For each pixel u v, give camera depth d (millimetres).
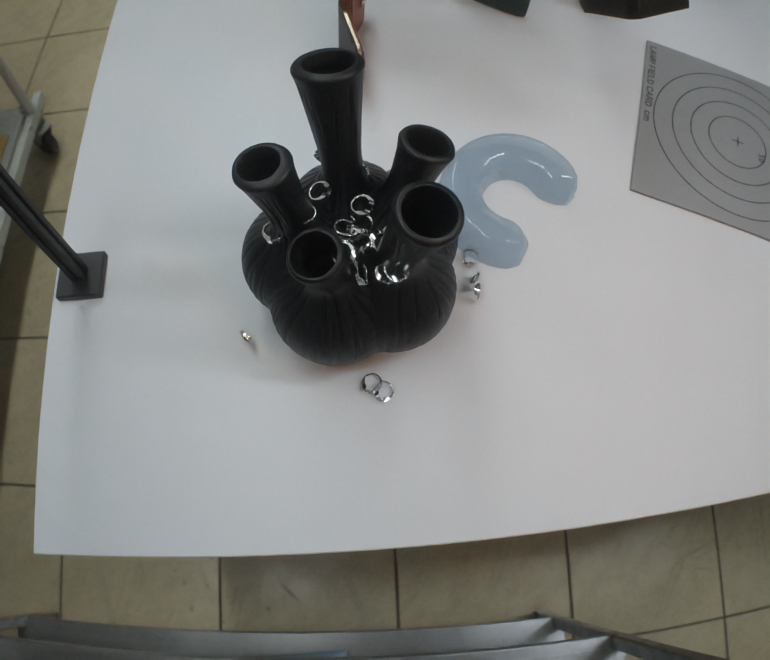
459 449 636
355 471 626
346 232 600
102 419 639
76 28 2067
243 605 1338
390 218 473
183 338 678
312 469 626
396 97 818
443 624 1331
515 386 664
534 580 1372
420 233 533
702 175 778
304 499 613
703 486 620
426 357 675
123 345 673
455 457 633
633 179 770
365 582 1368
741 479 623
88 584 1338
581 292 709
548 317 696
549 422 649
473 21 885
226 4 895
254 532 599
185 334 680
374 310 573
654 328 693
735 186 774
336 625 1327
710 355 681
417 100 817
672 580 1365
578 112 818
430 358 675
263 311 693
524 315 696
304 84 483
